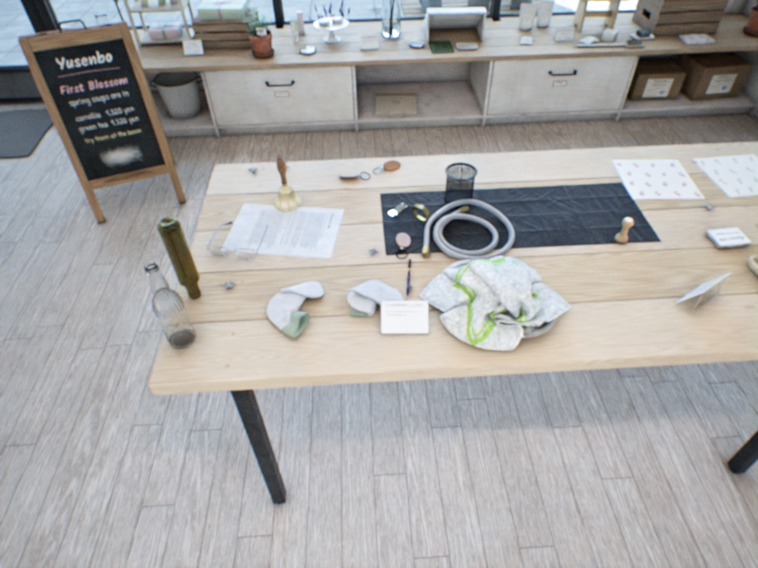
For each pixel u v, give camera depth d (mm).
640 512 1637
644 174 1636
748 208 1510
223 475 1736
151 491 1700
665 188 1583
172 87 3127
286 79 3056
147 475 1739
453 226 1466
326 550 1568
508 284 1147
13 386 1993
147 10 3033
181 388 1118
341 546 1575
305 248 1407
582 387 1962
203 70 2979
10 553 1573
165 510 1657
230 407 1918
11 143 3254
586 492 1683
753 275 1317
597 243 1408
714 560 1537
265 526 1619
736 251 1381
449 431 1840
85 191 2590
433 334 1193
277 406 1918
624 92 3248
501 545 1572
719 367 2019
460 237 1432
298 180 1635
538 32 3267
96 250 2542
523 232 1444
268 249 1406
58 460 1780
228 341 1185
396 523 1621
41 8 3252
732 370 2008
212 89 3070
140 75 2450
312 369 1128
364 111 3348
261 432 1358
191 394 1959
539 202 1540
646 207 1519
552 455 1772
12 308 2278
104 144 2531
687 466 1740
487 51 3067
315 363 1140
